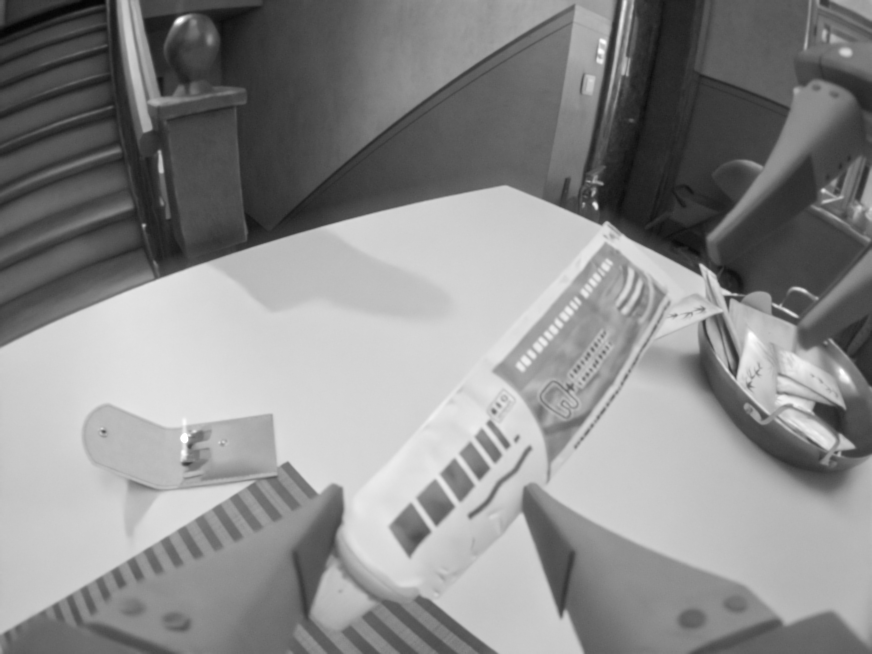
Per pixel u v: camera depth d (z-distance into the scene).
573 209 1.559
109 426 0.319
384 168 2.180
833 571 0.266
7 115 1.080
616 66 1.392
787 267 2.154
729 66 1.922
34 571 0.213
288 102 2.713
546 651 0.250
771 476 0.383
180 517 0.305
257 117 3.203
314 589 0.086
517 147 1.532
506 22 1.312
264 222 3.820
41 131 1.124
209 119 0.575
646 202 2.480
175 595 0.051
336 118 2.343
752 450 0.417
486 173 1.697
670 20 1.804
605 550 0.074
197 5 2.188
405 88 1.838
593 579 0.068
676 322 0.492
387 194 2.244
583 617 0.067
